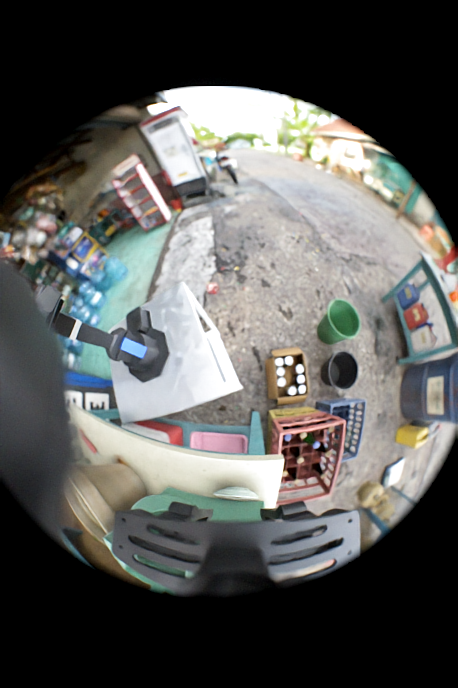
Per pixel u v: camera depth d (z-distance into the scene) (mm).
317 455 529
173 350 500
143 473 279
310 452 508
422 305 342
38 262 1882
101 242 2777
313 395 891
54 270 2653
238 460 249
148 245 1970
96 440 345
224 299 1282
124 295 1709
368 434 616
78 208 1586
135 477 260
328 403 711
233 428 765
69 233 1197
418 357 397
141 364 443
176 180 1484
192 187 1680
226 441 746
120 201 1999
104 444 333
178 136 589
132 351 410
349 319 774
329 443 460
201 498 217
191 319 516
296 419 600
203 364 461
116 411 681
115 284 1884
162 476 267
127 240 2386
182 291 564
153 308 580
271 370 938
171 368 484
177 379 468
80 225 2142
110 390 963
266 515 69
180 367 477
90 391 771
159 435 620
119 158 850
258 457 253
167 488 242
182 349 493
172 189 2049
